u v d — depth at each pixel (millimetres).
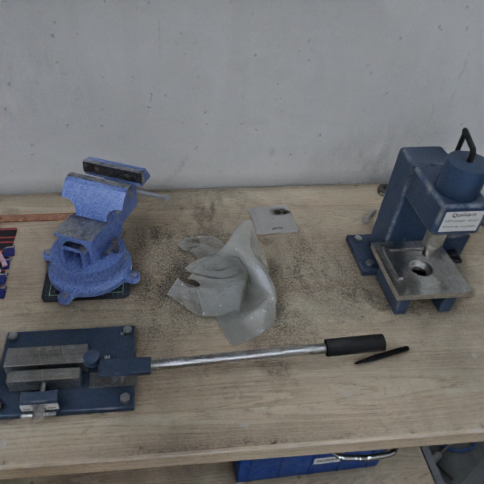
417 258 1022
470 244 1167
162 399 844
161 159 1238
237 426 812
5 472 757
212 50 1066
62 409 811
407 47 1101
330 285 1055
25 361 841
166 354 913
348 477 1370
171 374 881
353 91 1161
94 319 969
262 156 1259
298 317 987
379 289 1050
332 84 1144
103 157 1219
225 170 1278
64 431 797
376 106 1193
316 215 1233
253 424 815
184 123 1177
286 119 1194
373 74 1137
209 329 959
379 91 1167
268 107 1169
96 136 1178
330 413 834
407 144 1275
